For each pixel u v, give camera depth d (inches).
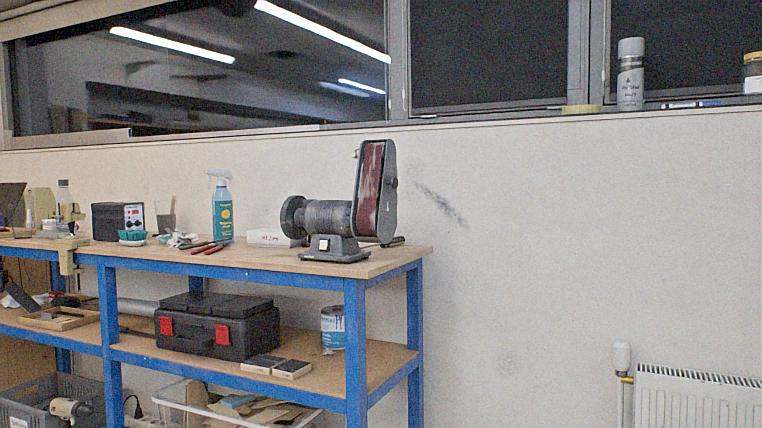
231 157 78.55
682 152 51.43
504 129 59.33
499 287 61.05
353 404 49.74
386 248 61.36
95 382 90.18
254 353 60.15
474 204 61.66
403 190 65.79
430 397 66.32
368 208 49.89
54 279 96.16
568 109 56.60
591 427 57.49
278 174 74.70
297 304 74.97
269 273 53.25
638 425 51.34
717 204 50.41
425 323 65.83
